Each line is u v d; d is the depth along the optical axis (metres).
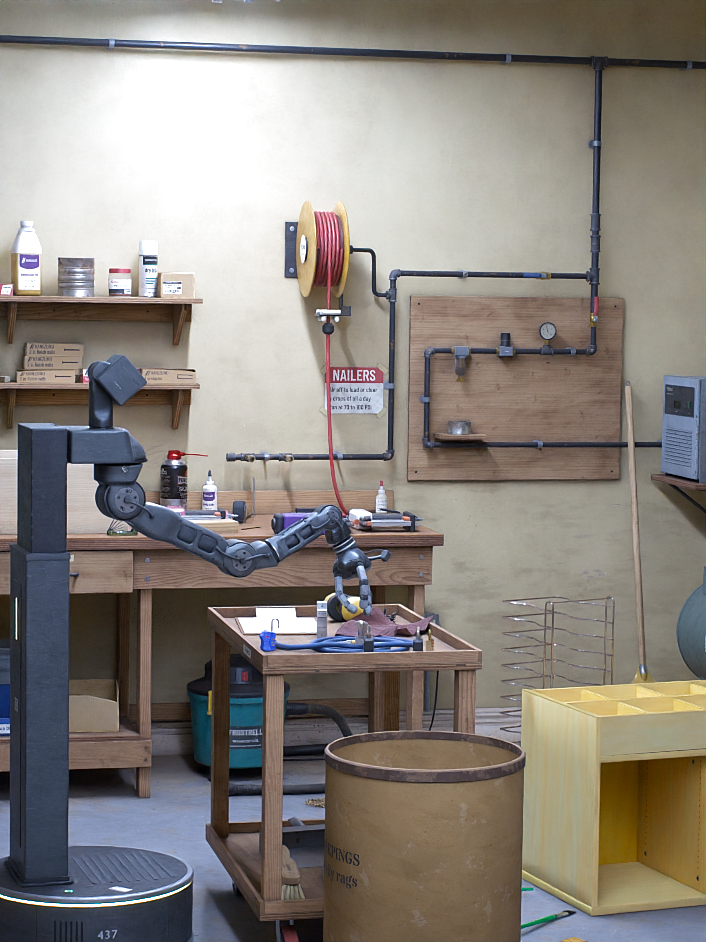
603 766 6.734
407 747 5.428
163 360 8.277
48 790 5.552
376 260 8.419
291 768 8.168
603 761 6.268
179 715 8.312
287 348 8.373
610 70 8.557
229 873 6.131
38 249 7.978
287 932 5.733
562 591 8.678
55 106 8.121
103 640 8.310
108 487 5.612
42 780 5.546
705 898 6.413
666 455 8.573
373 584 7.749
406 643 5.914
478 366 8.515
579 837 6.344
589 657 8.722
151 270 8.109
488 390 8.531
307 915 5.720
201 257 8.277
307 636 6.158
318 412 8.417
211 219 8.274
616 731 6.279
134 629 8.332
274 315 8.353
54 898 5.457
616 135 8.582
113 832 7.172
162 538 5.677
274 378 8.371
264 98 8.282
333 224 8.076
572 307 8.577
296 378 8.389
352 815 5.064
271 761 5.681
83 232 8.178
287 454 8.301
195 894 6.452
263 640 5.890
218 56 8.233
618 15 8.547
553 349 8.512
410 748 5.429
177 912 5.604
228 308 8.314
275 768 5.685
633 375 8.671
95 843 7.027
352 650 5.843
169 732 8.368
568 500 8.654
